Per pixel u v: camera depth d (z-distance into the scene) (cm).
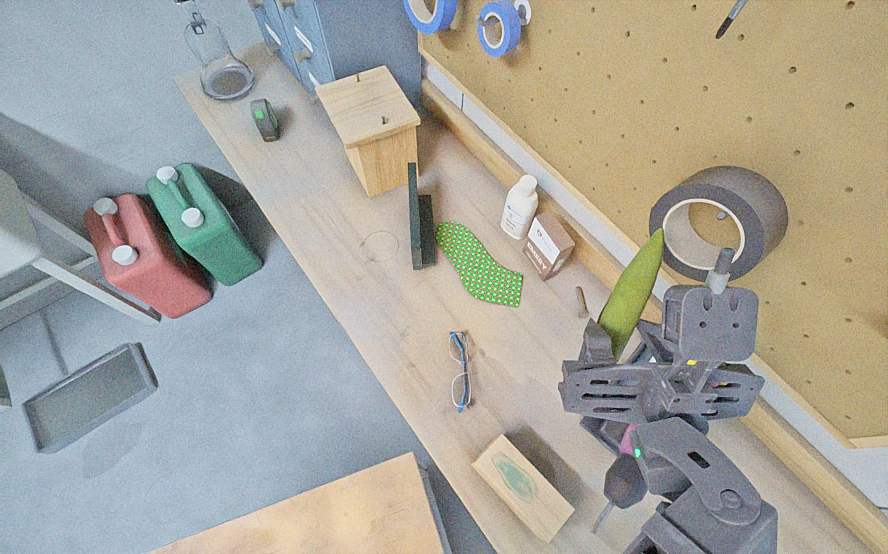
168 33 118.5
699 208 48.4
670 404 28.2
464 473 60.1
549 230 65.0
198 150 150.8
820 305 43.0
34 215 126.6
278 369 151.3
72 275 120.1
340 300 71.2
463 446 61.6
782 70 34.6
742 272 40.9
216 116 88.9
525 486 52.9
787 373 51.1
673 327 26.6
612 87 48.9
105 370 146.2
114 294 136.6
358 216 78.7
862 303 39.6
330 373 151.1
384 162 74.2
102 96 120.1
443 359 67.2
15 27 98.8
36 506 131.4
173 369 150.6
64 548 126.8
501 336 69.0
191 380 149.1
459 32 66.3
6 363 150.4
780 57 34.3
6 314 152.6
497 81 65.4
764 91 36.5
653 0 39.9
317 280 72.8
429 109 90.1
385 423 144.0
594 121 53.9
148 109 130.2
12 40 100.1
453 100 83.5
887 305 38.0
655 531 22.8
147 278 134.0
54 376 148.8
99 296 131.5
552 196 74.2
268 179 82.0
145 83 124.3
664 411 29.7
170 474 136.0
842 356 44.2
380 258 74.9
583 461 61.0
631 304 40.4
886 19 28.3
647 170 51.4
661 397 29.4
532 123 64.1
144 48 117.6
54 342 154.1
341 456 139.3
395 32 73.1
